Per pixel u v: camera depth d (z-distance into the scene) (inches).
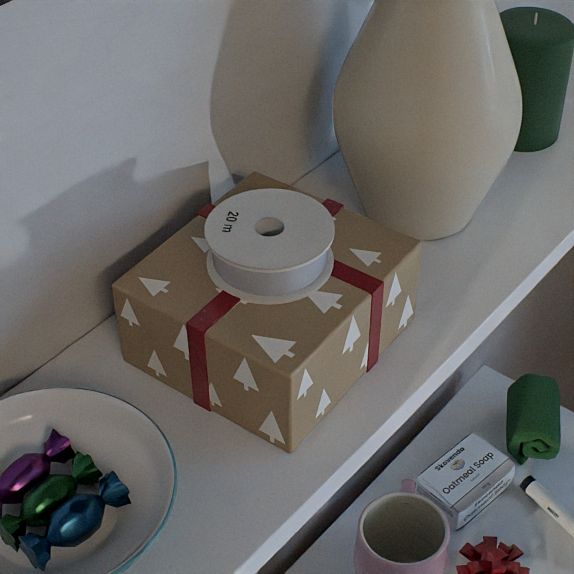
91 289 23.81
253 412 21.40
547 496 40.11
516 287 25.36
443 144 23.68
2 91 19.20
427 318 24.56
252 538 19.93
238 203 22.51
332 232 21.72
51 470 20.83
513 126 24.47
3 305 21.70
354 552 36.55
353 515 40.42
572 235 27.14
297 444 21.54
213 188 25.90
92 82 20.98
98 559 19.05
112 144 22.27
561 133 30.52
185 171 24.71
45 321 23.00
